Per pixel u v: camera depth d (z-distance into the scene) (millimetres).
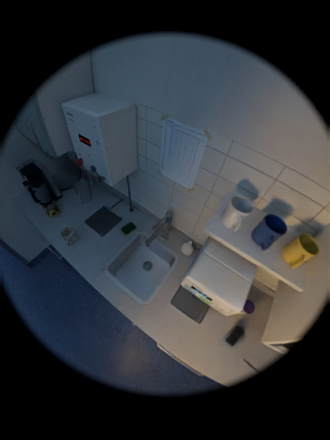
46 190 1137
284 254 514
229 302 521
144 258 1194
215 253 629
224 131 549
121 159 793
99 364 1258
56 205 1205
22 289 1531
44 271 1700
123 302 864
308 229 571
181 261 1051
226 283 561
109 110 601
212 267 592
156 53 490
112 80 663
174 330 807
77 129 686
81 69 631
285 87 361
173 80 528
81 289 1652
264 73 370
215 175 682
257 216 626
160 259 1204
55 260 1798
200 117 566
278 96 389
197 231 1011
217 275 576
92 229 1118
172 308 875
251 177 593
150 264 1171
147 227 1181
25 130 825
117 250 1047
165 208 1058
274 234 472
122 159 799
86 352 1304
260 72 374
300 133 414
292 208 566
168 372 1291
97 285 900
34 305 1464
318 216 518
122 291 899
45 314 1437
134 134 774
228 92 461
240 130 516
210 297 559
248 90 426
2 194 1083
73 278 1708
